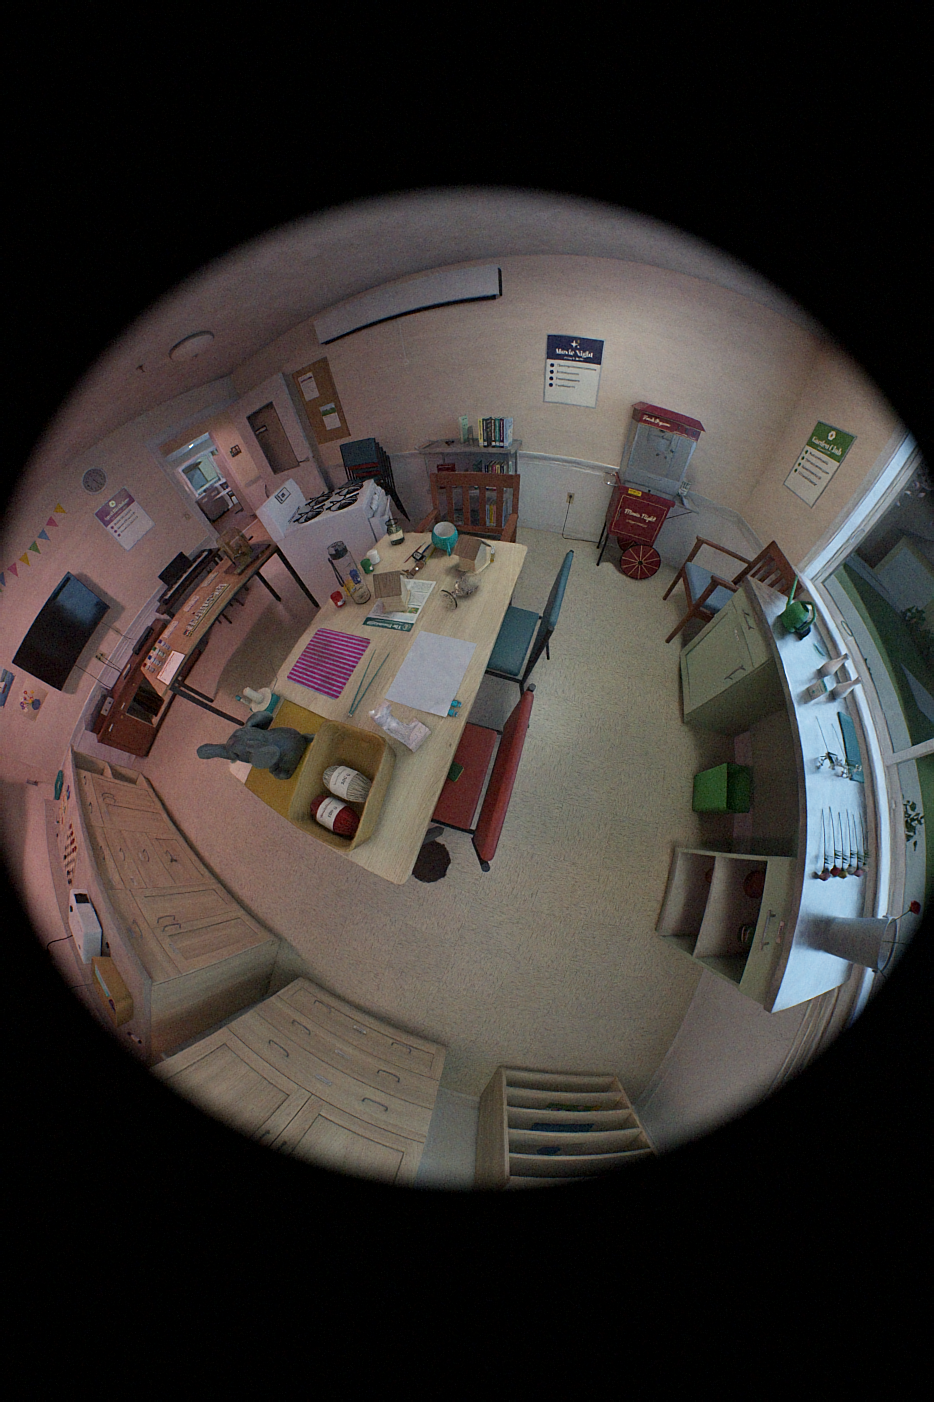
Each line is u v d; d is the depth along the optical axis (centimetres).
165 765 142.3
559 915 98.1
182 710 169.1
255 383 113.7
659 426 91.8
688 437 88.3
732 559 149.2
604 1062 46.2
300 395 136.2
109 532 77.6
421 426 169.5
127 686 119.7
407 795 63.8
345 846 50.7
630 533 167.4
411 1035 64.3
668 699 146.8
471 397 138.3
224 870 106.7
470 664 80.9
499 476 120.1
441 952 92.1
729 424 81.4
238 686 175.2
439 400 144.5
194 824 120.0
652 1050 43.8
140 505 96.6
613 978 76.1
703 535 168.8
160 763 143.1
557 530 234.5
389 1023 68.7
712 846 101.3
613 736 139.5
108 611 101.6
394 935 96.5
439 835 113.3
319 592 155.8
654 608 183.5
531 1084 41.2
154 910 43.3
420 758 68.3
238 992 49.9
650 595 190.6
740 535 135.4
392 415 161.5
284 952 85.6
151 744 151.9
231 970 51.5
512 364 106.9
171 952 32.8
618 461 151.5
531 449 169.2
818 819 34.4
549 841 116.9
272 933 90.8
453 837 121.1
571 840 115.9
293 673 84.4
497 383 123.5
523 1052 57.7
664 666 158.2
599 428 133.6
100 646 100.0
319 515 114.1
